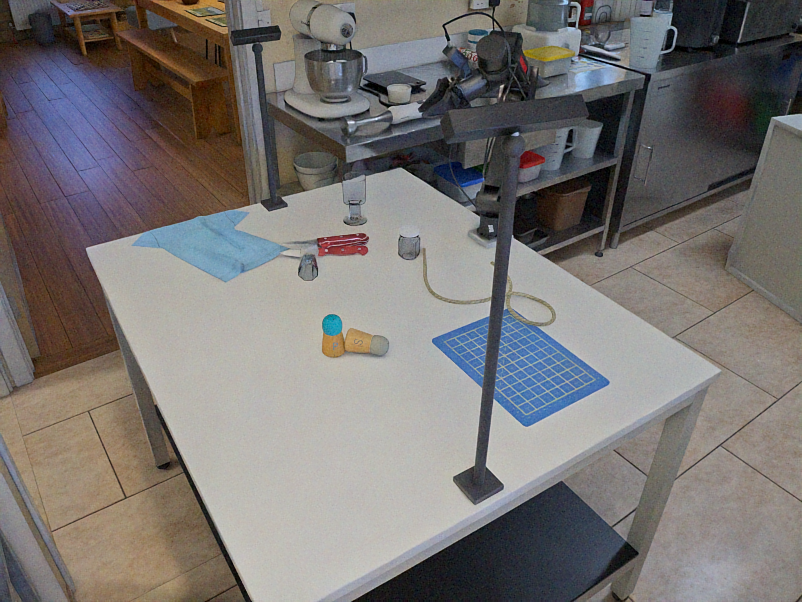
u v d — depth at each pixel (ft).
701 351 8.661
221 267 5.272
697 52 10.188
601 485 6.802
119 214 11.852
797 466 6.997
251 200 9.015
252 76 7.917
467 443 3.728
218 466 3.572
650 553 6.122
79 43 21.268
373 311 4.795
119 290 5.003
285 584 2.991
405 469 3.568
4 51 22.153
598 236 10.558
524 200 11.057
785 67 11.458
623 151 9.915
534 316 4.756
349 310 4.804
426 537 3.209
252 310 4.796
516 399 4.017
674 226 11.598
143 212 11.916
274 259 5.397
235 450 3.670
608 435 3.782
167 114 16.436
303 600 2.926
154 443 6.715
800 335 8.956
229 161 13.897
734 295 9.776
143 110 16.710
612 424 3.855
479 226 5.656
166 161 13.907
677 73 9.436
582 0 11.463
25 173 13.403
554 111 2.367
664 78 9.306
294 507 3.352
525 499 3.647
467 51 9.129
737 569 5.967
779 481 6.828
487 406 3.118
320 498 3.401
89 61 20.848
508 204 2.527
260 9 7.583
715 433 7.417
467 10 9.369
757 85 11.158
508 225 2.579
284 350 4.414
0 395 7.808
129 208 12.053
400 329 4.617
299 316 4.738
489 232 5.572
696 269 10.389
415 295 4.971
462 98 4.578
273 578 3.015
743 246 10.012
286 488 3.453
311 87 7.358
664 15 9.830
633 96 9.262
